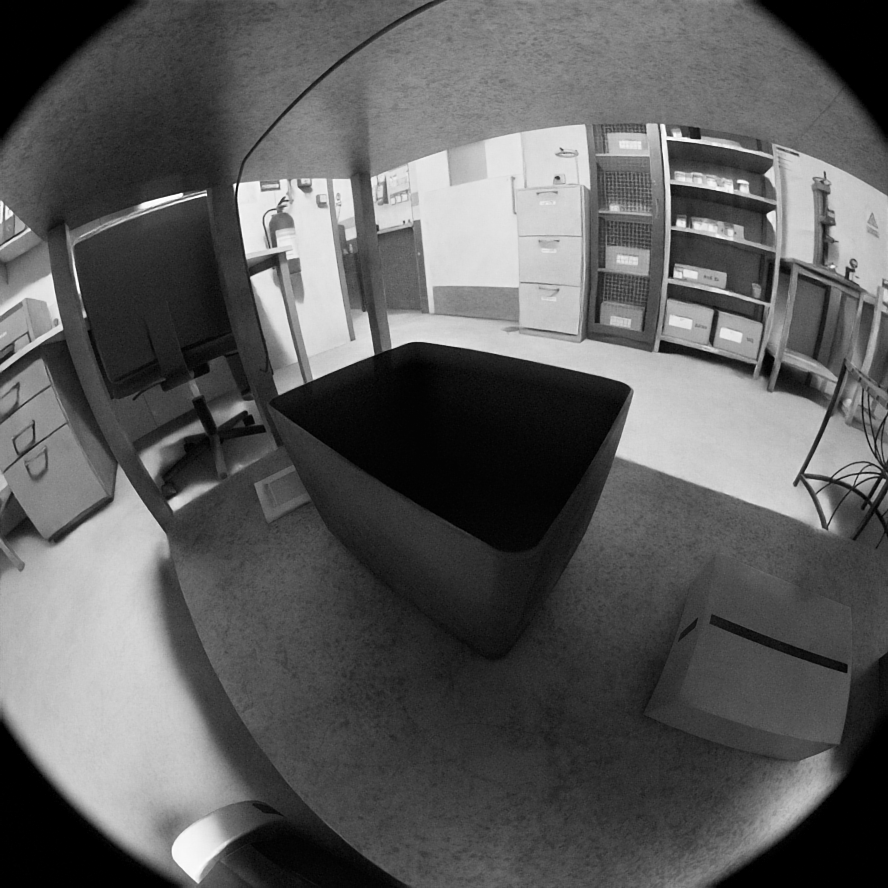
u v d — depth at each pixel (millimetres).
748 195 844
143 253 444
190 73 78
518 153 1728
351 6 72
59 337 535
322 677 248
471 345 1961
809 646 108
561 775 146
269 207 1490
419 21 104
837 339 891
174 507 786
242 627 289
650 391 1236
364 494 221
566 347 1829
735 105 109
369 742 190
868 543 283
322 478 287
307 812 184
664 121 225
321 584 355
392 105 267
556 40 120
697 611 218
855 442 645
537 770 156
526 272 1867
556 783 140
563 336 1945
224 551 395
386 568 302
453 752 182
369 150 425
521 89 230
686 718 138
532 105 271
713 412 1035
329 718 208
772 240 1035
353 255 3640
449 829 111
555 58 152
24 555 410
